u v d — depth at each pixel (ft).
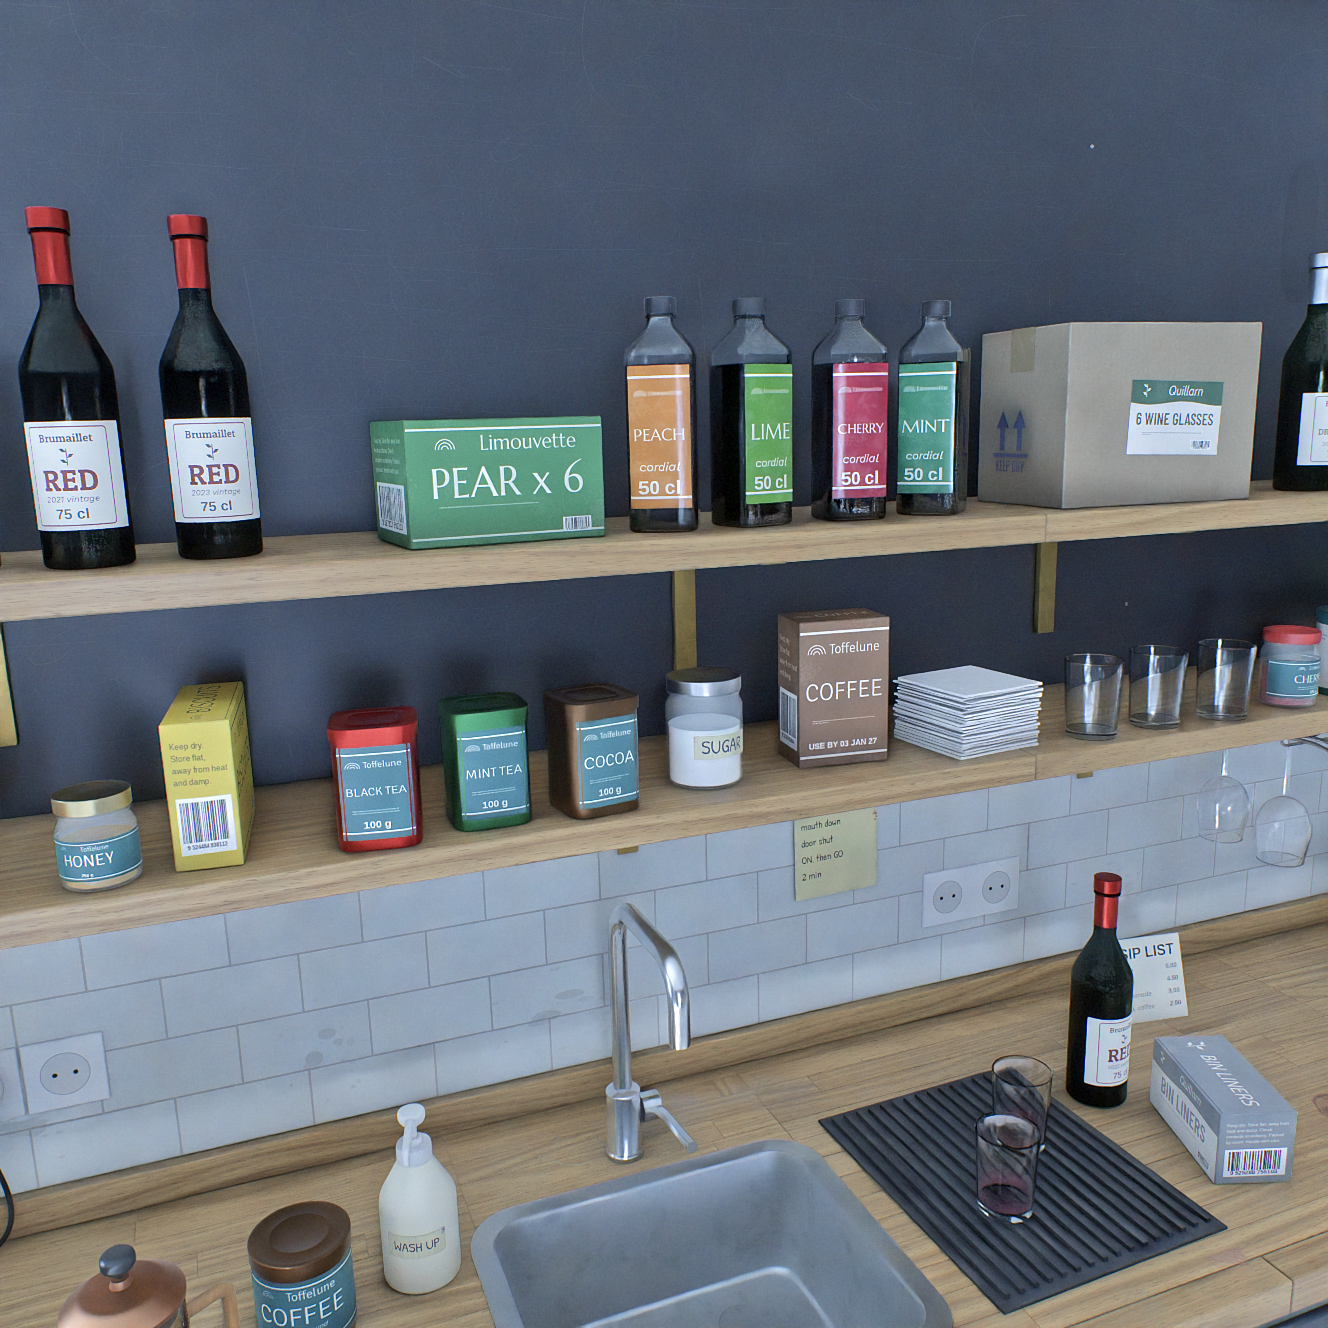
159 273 3.926
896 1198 4.346
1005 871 5.716
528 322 4.406
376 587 3.443
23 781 4.061
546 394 4.482
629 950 5.039
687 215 4.555
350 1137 4.673
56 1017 4.226
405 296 4.228
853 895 5.419
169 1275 3.238
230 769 3.490
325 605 4.325
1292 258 5.701
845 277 4.850
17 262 3.772
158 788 4.229
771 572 4.977
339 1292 3.707
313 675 4.356
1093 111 5.138
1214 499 4.666
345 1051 4.652
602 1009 5.044
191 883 3.425
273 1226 3.783
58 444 3.228
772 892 5.253
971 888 5.657
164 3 3.788
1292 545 6.055
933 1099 4.956
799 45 4.594
